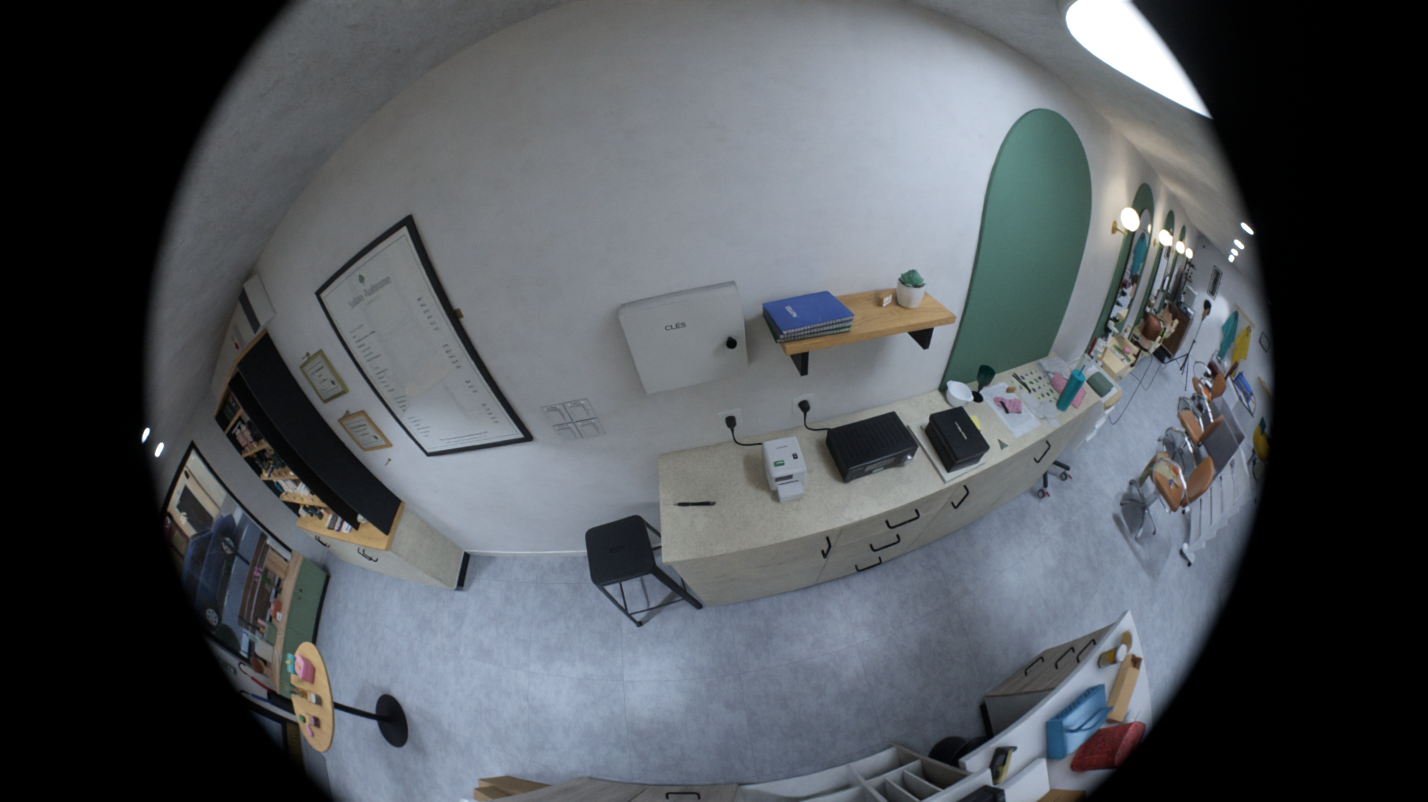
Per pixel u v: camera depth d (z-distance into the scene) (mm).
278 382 593
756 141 609
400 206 528
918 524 1106
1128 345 1114
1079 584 817
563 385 968
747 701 1049
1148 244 684
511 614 1465
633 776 727
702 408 1098
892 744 667
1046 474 1384
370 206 491
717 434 1190
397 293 662
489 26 295
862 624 1244
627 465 1248
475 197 582
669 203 684
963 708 680
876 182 679
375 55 152
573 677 1181
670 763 798
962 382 1184
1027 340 1085
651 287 811
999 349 1092
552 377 944
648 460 1241
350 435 953
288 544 1070
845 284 864
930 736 635
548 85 460
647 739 911
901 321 743
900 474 967
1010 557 1203
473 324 789
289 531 1152
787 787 595
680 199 681
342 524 1157
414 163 475
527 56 400
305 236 431
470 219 612
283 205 288
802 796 537
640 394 1028
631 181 639
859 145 617
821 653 1179
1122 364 1027
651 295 825
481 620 1409
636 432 1134
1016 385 1114
